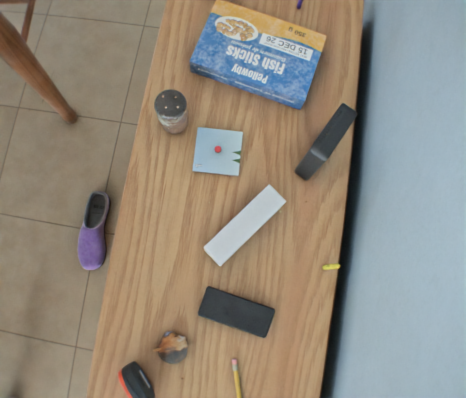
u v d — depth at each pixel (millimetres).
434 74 508
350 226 776
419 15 578
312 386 677
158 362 675
